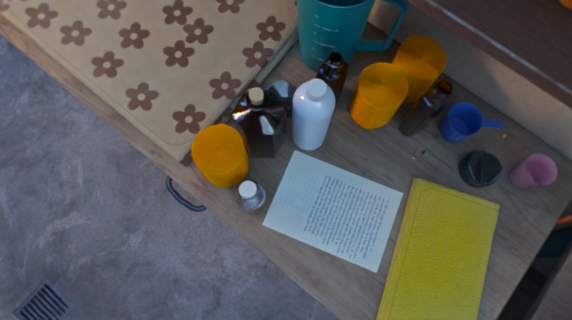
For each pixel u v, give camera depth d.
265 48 0.799
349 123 0.772
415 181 0.735
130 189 1.527
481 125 0.715
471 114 0.743
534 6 0.414
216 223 1.493
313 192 0.734
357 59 0.811
